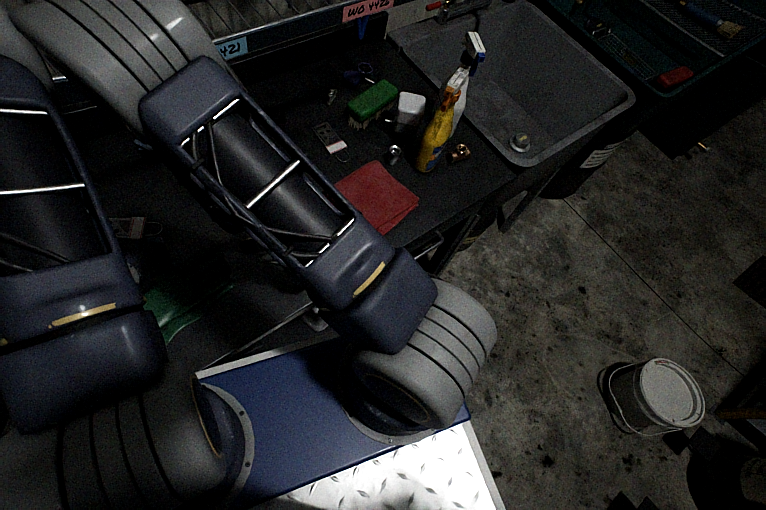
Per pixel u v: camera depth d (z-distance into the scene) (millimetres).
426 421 417
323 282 359
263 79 1137
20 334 312
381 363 383
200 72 333
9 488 298
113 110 321
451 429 598
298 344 614
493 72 1755
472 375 410
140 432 318
